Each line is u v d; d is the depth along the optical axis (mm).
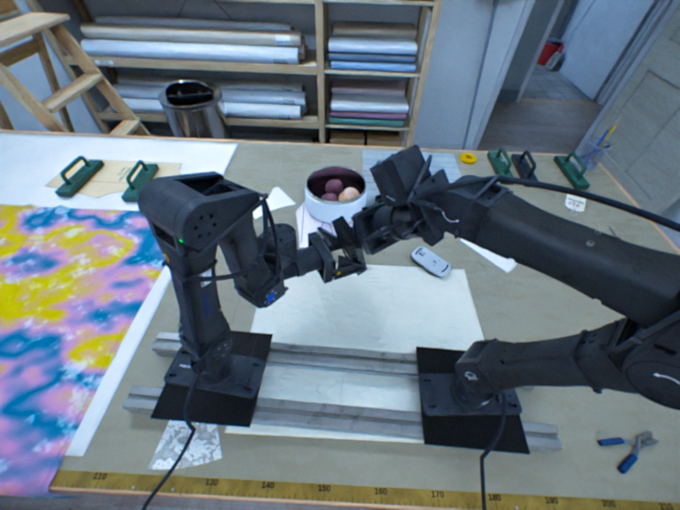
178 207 350
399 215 446
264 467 562
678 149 2030
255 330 738
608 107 2620
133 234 933
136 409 592
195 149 1253
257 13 2185
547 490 550
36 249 885
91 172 1105
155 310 766
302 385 657
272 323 751
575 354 357
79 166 1153
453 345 725
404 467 567
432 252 888
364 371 665
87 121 2314
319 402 636
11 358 679
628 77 2444
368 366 647
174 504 1223
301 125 2320
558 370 380
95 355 688
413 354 667
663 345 267
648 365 281
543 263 319
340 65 2017
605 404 648
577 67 4150
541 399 651
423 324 759
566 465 575
